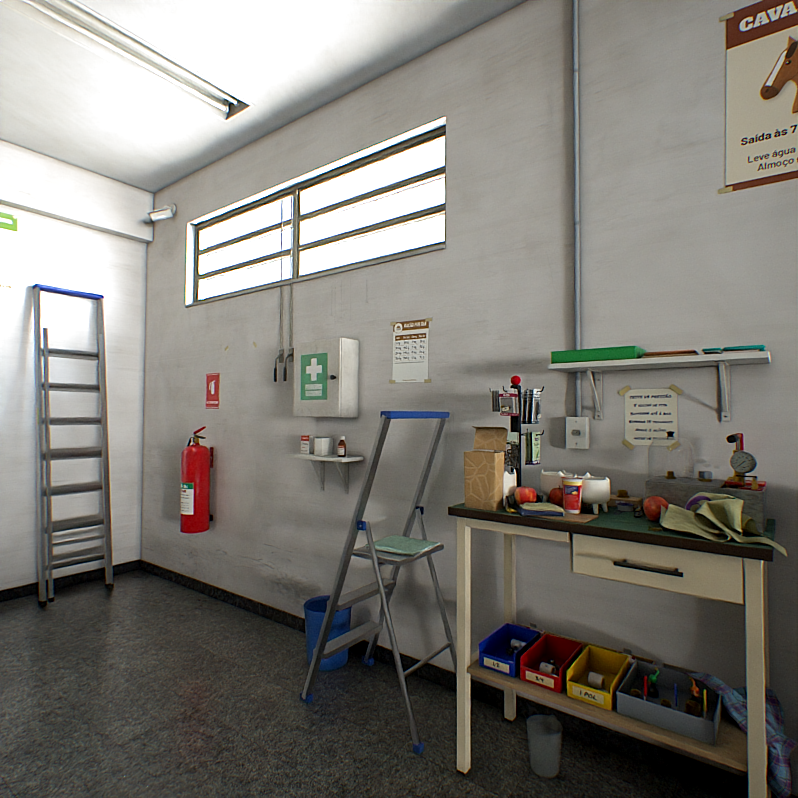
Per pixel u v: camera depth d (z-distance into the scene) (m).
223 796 1.613
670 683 1.589
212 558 3.386
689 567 1.326
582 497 1.636
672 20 1.789
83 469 3.661
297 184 3.059
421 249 2.487
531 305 2.077
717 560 1.289
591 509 1.704
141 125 3.056
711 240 1.699
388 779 1.691
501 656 1.792
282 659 2.514
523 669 1.634
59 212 3.476
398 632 2.439
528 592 2.051
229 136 3.173
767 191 1.610
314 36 2.330
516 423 1.910
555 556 1.989
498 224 2.178
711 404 1.686
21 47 2.408
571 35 2.007
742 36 1.661
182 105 2.856
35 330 3.378
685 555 1.332
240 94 2.755
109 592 3.443
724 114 1.687
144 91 2.733
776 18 1.607
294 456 2.684
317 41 2.361
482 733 1.937
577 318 1.942
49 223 3.515
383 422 1.916
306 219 3.013
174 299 3.770
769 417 1.591
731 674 1.633
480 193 2.235
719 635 1.655
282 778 1.693
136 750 1.831
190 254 3.703
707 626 1.676
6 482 3.298
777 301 1.587
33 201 3.356
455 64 2.332
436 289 2.361
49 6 2.254
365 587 2.275
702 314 1.709
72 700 2.147
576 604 1.935
